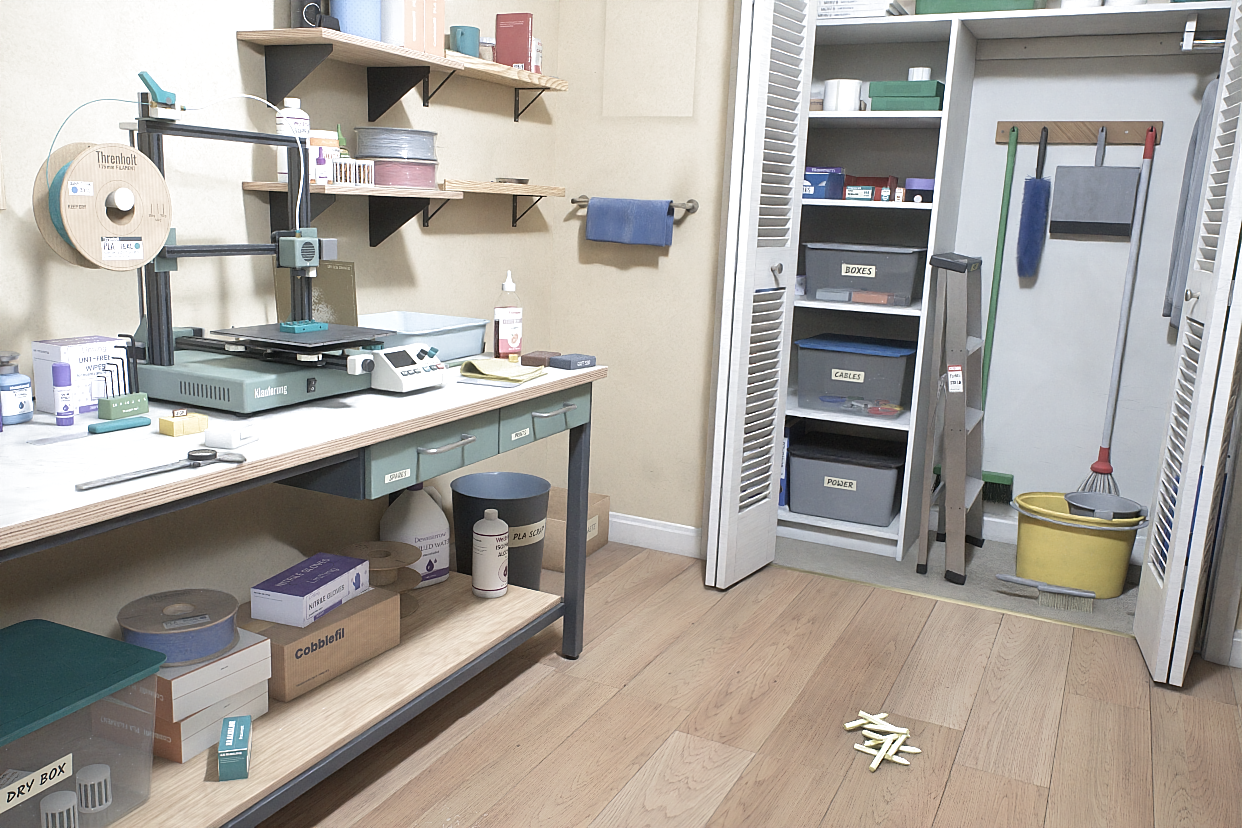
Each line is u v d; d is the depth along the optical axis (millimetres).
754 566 3267
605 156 3347
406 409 1890
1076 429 3577
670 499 3449
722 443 3035
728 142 3139
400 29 2325
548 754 2174
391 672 2142
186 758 1782
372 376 2011
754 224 2915
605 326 3450
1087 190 3383
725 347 2979
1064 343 3548
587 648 2696
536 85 3065
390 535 2589
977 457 3600
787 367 3247
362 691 2056
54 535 1270
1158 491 2792
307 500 2565
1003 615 3048
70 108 1877
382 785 2036
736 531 3119
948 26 3280
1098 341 3501
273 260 2306
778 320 3152
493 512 2541
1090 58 3374
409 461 1859
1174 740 2356
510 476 3111
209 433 1551
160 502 1356
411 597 2534
